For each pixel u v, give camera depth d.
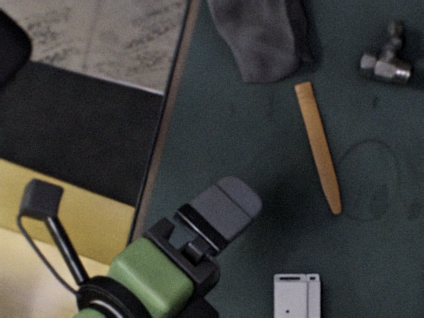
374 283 1.043
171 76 1.027
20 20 1.859
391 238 1.042
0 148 1.861
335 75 1.033
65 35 1.864
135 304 0.734
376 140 1.038
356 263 1.041
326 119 1.034
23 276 1.180
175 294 0.732
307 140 1.034
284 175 1.034
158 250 0.744
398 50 1.012
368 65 1.011
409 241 1.043
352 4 1.031
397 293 1.044
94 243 1.863
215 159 1.030
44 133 1.865
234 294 1.036
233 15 1.000
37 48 1.863
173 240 1.030
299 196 1.036
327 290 1.040
